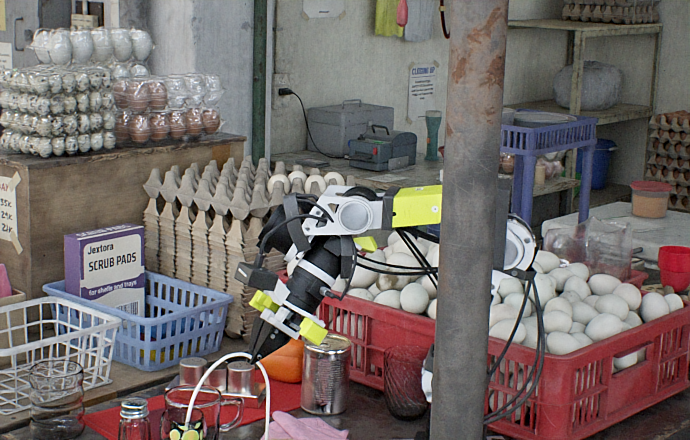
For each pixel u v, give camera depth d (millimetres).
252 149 3818
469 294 1042
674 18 5032
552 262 2111
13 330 2051
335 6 4198
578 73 4625
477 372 1062
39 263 2204
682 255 2573
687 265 2579
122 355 2070
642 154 5221
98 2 4165
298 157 4048
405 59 4538
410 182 3666
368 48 4371
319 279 1591
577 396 1769
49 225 2207
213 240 2193
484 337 1059
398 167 3871
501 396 1819
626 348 1837
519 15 5048
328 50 4215
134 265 2244
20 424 1816
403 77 4548
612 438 1812
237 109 3746
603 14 4899
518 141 2480
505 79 5051
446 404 1068
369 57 4383
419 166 3943
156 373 2032
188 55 3597
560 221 3312
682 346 1993
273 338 1581
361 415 1874
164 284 2319
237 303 2172
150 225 2327
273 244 1607
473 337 1051
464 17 995
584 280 2029
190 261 2257
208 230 2202
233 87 3718
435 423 1081
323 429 1790
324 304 2025
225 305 2132
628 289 1957
